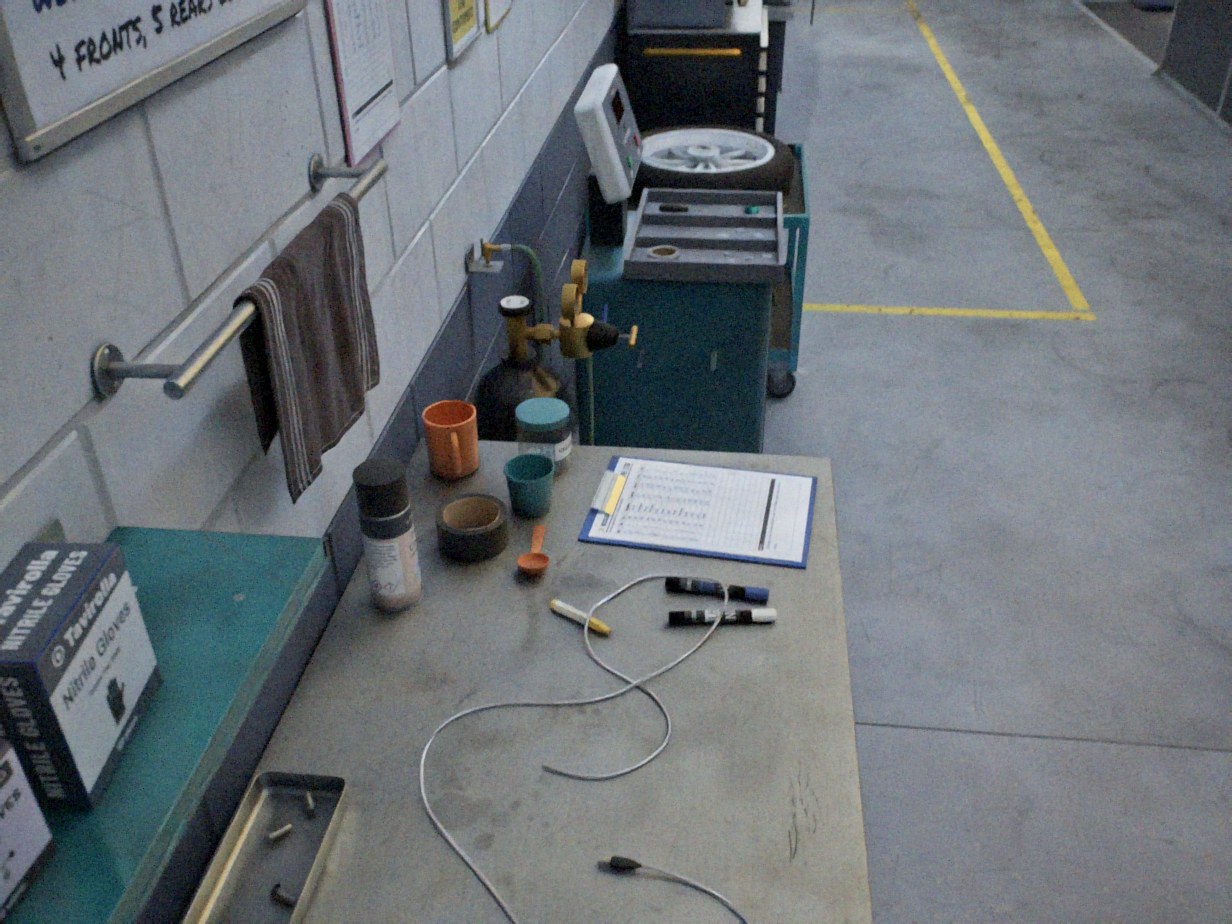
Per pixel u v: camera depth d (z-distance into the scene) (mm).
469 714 1281
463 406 1708
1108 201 5259
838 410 3641
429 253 1815
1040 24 8596
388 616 1429
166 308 990
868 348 4012
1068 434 3492
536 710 1284
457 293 2011
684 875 1093
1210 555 2963
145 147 940
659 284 2398
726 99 4068
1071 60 7606
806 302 4353
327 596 1428
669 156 3811
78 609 650
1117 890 2103
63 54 809
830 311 4281
